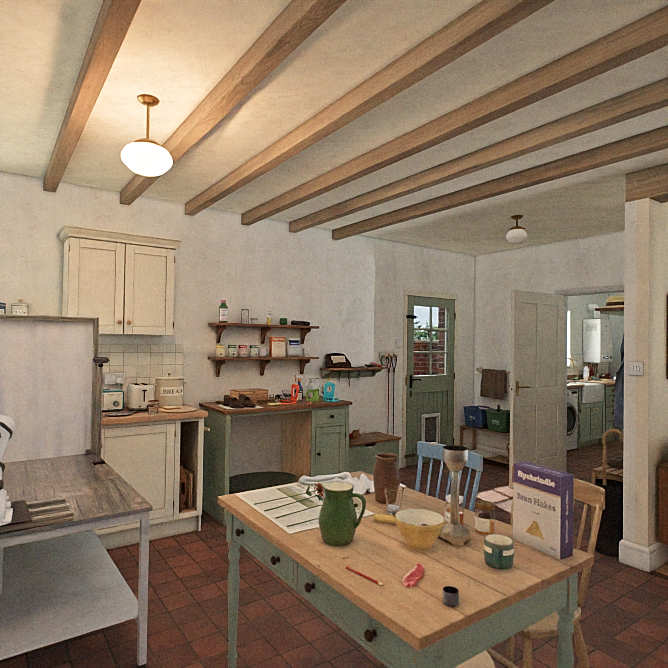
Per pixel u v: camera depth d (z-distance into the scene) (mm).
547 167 3111
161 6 1709
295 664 2177
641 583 2970
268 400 4224
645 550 3136
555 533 1597
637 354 3214
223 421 3826
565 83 1986
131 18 1640
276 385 4694
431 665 1239
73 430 3070
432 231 5079
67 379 3059
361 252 5304
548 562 1562
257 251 4583
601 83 2166
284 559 1741
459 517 1833
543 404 5195
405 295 5675
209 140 2849
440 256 6025
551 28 1795
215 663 2176
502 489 4853
